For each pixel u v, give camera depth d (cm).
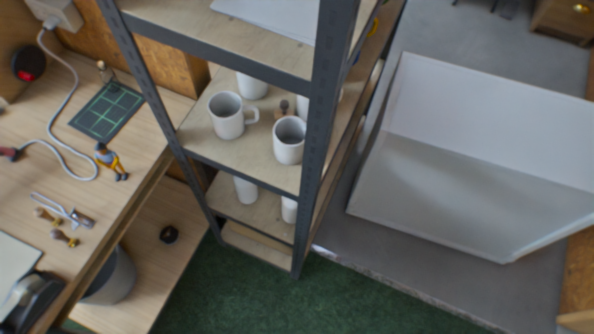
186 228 169.4
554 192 124.8
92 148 102.4
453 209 156.5
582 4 223.0
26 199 95.5
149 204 173.9
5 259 88.3
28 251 89.3
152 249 164.9
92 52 113.2
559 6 229.3
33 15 103.8
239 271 176.6
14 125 104.9
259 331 166.2
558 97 131.6
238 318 168.3
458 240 180.0
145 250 164.6
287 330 166.4
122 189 97.4
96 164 100.3
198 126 100.7
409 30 248.4
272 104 104.5
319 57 49.9
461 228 168.5
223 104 98.2
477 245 177.8
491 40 246.4
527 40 247.3
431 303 173.1
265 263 178.9
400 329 168.1
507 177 126.3
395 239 186.2
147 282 158.7
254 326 166.4
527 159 120.4
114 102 108.7
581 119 127.7
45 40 110.1
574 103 130.6
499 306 173.6
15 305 83.1
